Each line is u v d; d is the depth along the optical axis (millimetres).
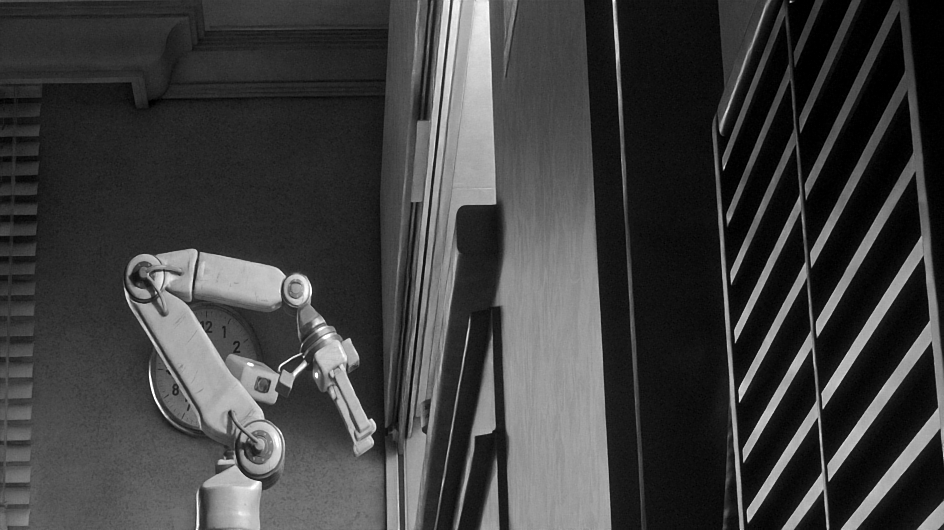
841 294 771
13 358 4967
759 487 952
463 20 3220
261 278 3271
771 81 924
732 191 991
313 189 5144
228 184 5131
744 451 951
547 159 1463
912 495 726
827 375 804
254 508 3160
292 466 4945
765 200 900
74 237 5063
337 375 3208
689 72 1244
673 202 1220
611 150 1228
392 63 4183
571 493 1347
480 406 2001
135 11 4991
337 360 3220
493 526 1868
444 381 2178
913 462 681
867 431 739
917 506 720
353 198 5145
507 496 1810
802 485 893
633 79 1240
